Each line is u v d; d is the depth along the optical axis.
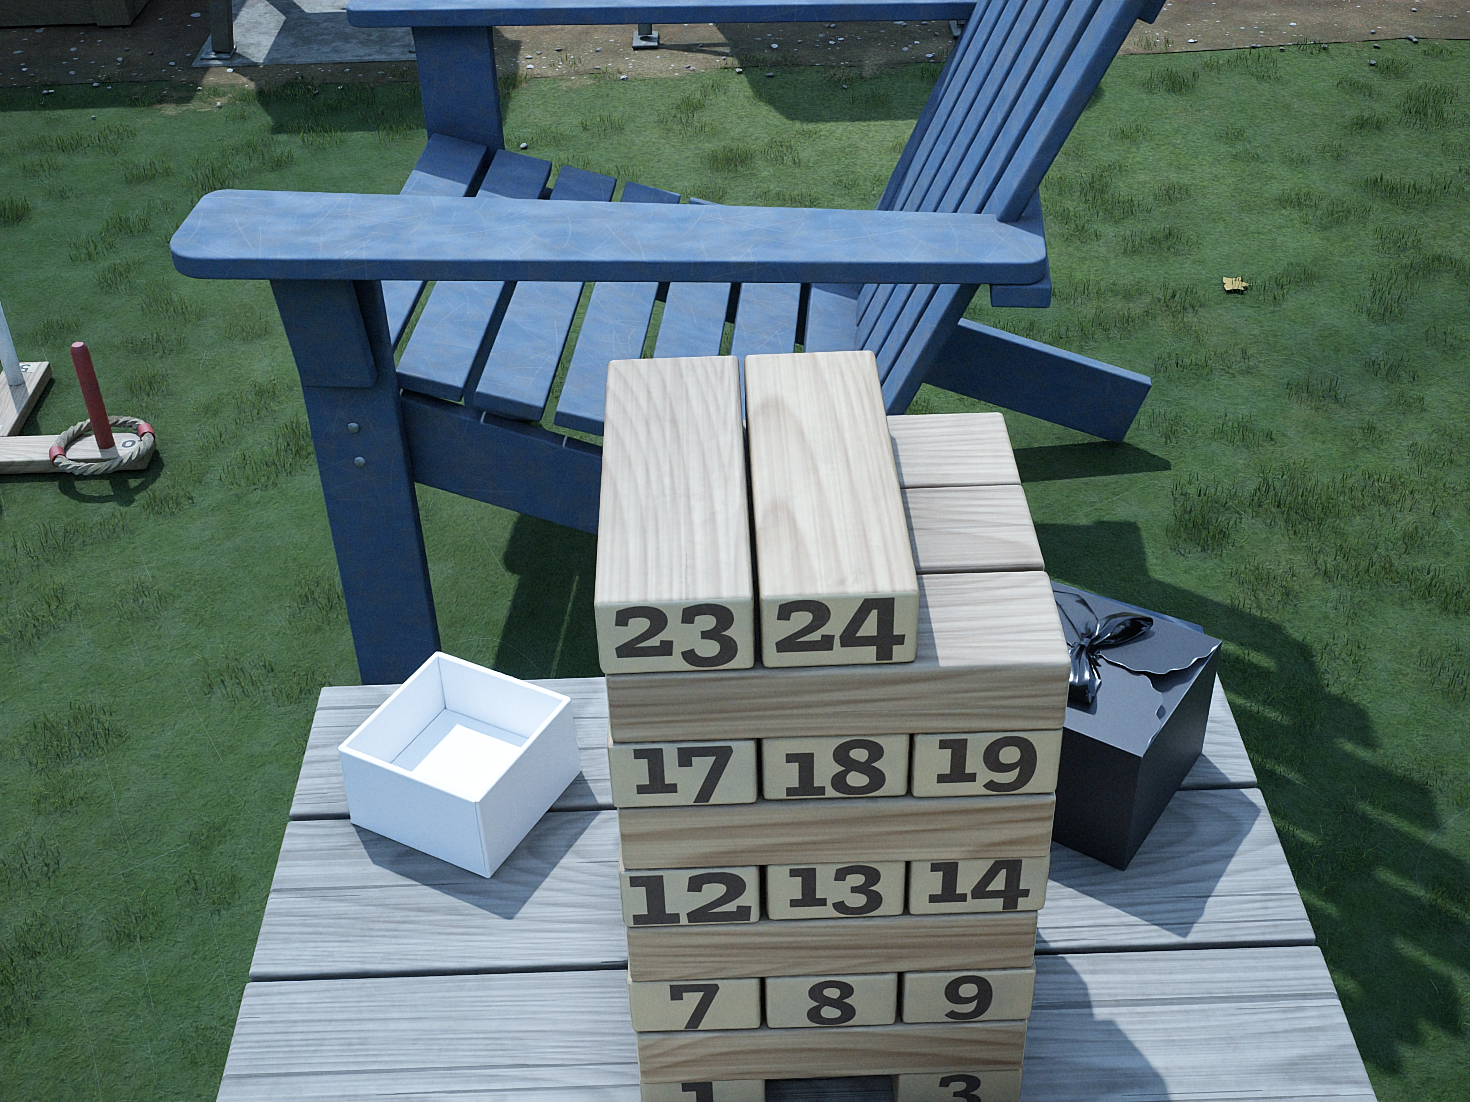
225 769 1.809
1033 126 1.502
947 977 0.820
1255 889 1.005
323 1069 0.921
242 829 1.739
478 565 2.081
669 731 0.723
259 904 1.658
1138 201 2.801
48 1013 1.561
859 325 1.932
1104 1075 0.905
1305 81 3.209
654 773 0.737
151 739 1.849
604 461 0.763
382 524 1.760
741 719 0.720
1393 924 1.602
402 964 0.977
